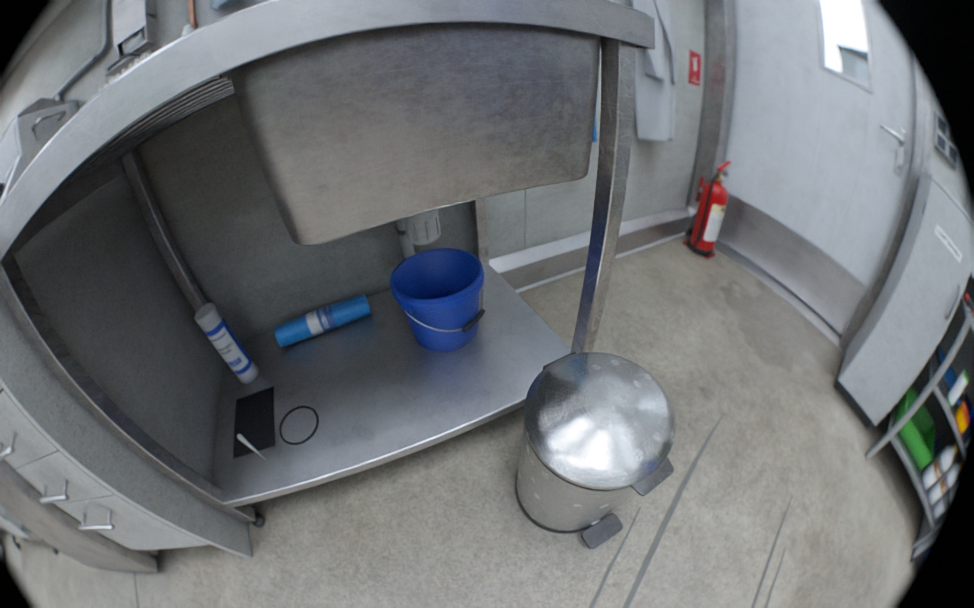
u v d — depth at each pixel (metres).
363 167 0.307
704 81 1.002
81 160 0.113
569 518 0.503
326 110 0.252
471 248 1.121
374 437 0.647
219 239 0.729
